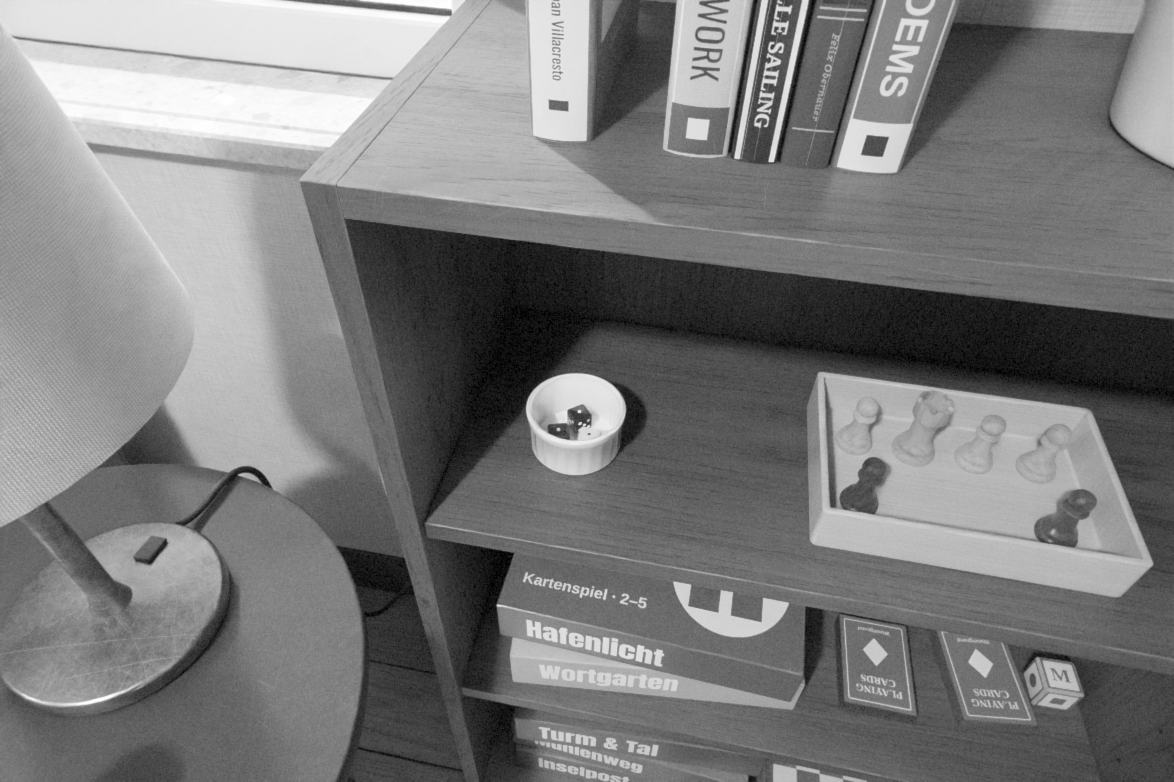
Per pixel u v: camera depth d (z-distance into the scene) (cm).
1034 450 58.5
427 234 46.1
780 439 59.6
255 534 62.1
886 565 51.5
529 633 68.9
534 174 34.9
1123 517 50.3
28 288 31.0
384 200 34.0
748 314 66.6
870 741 69.6
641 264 65.2
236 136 63.7
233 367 89.2
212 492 64.1
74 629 53.6
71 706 50.4
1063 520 51.1
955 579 50.9
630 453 58.4
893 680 71.7
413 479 50.2
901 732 70.2
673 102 34.8
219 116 66.2
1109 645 47.7
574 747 86.1
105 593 53.3
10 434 31.6
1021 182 34.8
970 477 56.5
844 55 31.8
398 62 71.0
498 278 64.1
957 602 49.6
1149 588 50.7
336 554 60.8
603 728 80.4
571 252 65.8
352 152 36.1
